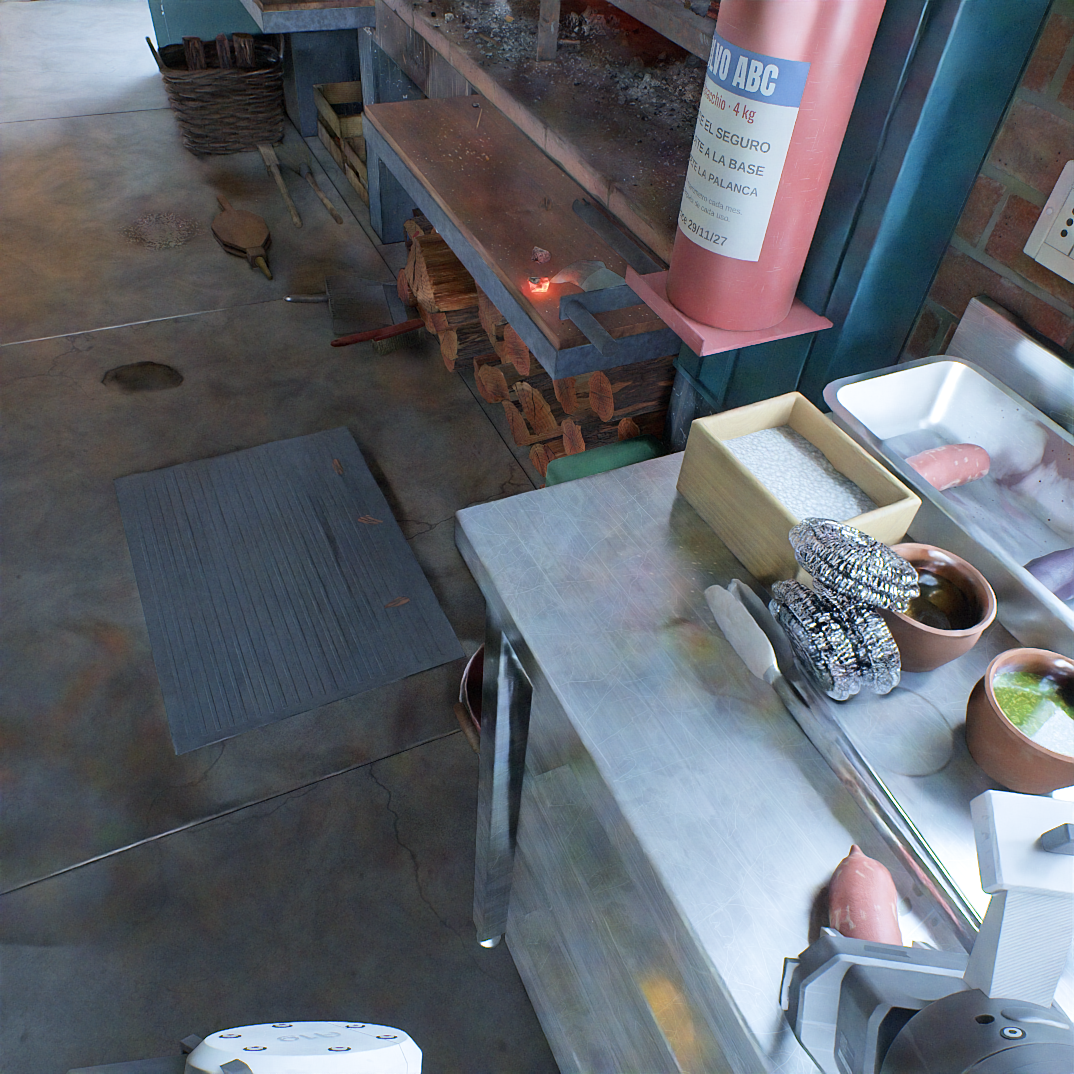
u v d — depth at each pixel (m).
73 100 3.526
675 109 1.651
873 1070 0.352
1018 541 0.735
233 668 1.663
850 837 0.538
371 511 1.984
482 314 2.013
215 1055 0.275
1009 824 0.329
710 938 0.490
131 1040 1.224
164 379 2.283
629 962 0.650
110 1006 1.251
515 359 1.964
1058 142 0.742
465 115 1.735
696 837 0.532
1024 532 0.743
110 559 1.839
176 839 1.428
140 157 3.200
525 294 1.271
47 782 1.483
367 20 2.267
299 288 2.641
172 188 3.045
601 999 0.862
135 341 2.392
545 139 1.585
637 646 0.631
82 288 2.561
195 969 1.293
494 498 2.049
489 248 1.360
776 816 0.545
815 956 0.404
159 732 1.563
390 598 1.808
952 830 0.546
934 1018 0.328
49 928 1.319
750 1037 0.457
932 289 0.897
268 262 2.736
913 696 0.617
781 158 0.746
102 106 3.503
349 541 1.914
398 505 2.011
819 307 0.901
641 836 0.530
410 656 1.710
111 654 1.673
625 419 1.693
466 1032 1.259
